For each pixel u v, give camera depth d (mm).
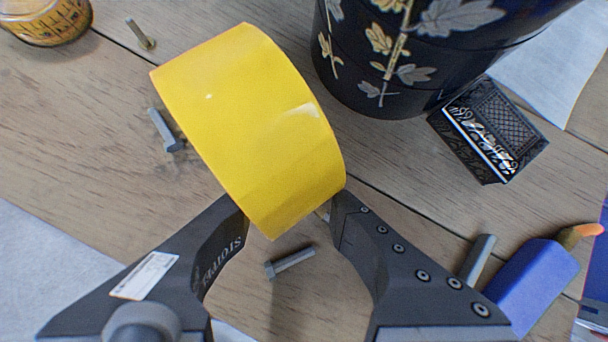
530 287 184
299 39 231
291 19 235
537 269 188
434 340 68
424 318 72
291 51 228
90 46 209
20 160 186
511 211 219
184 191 194
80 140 193
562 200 226
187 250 91
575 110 248
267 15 233
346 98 210
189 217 190
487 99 198
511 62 251
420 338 68
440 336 69
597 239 582
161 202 190
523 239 215
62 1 188
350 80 186
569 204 226
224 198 124
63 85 200
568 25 268
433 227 209
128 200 188
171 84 95
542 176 229
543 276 187
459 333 70
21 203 180
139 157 195
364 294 192
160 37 217
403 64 145
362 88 185
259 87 95
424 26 118
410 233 206
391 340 67
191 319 68
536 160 232
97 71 205
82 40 209
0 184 181
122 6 219
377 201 208
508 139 193
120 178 191
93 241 180
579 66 256
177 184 194
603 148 243
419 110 206
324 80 217
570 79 250
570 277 189
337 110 221
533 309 181
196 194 194
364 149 216
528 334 199
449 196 216
